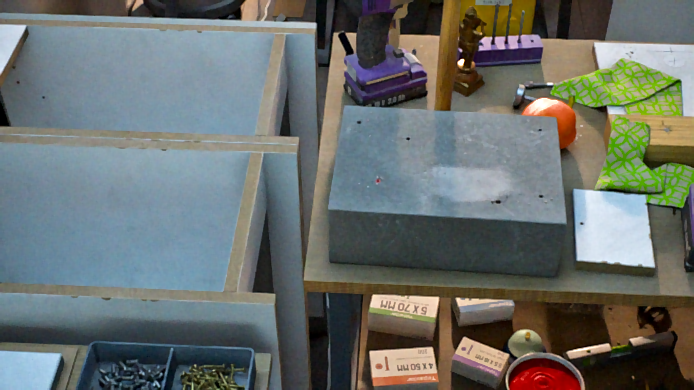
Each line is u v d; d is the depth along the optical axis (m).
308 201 1.872
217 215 1.487
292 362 1.727
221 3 3.113
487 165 1.296
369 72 1.505
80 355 1.220
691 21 2.389
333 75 1.612
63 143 1.409
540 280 1.282
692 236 1.281
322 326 2.239
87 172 1.441
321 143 1.486
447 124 1.359
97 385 1.184
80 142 1.411
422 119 1.368
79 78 1.702
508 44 1.619
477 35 1.505
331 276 1.288
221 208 1.476
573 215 1.356
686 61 1.607
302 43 1.624
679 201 1.381
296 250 1.530
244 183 1.438
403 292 1.289
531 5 3.006
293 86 1.686
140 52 1.656
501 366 1.827
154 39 1.636
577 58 1.645
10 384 1.162
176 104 1.728
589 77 1.559
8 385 1.161
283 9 3.258
